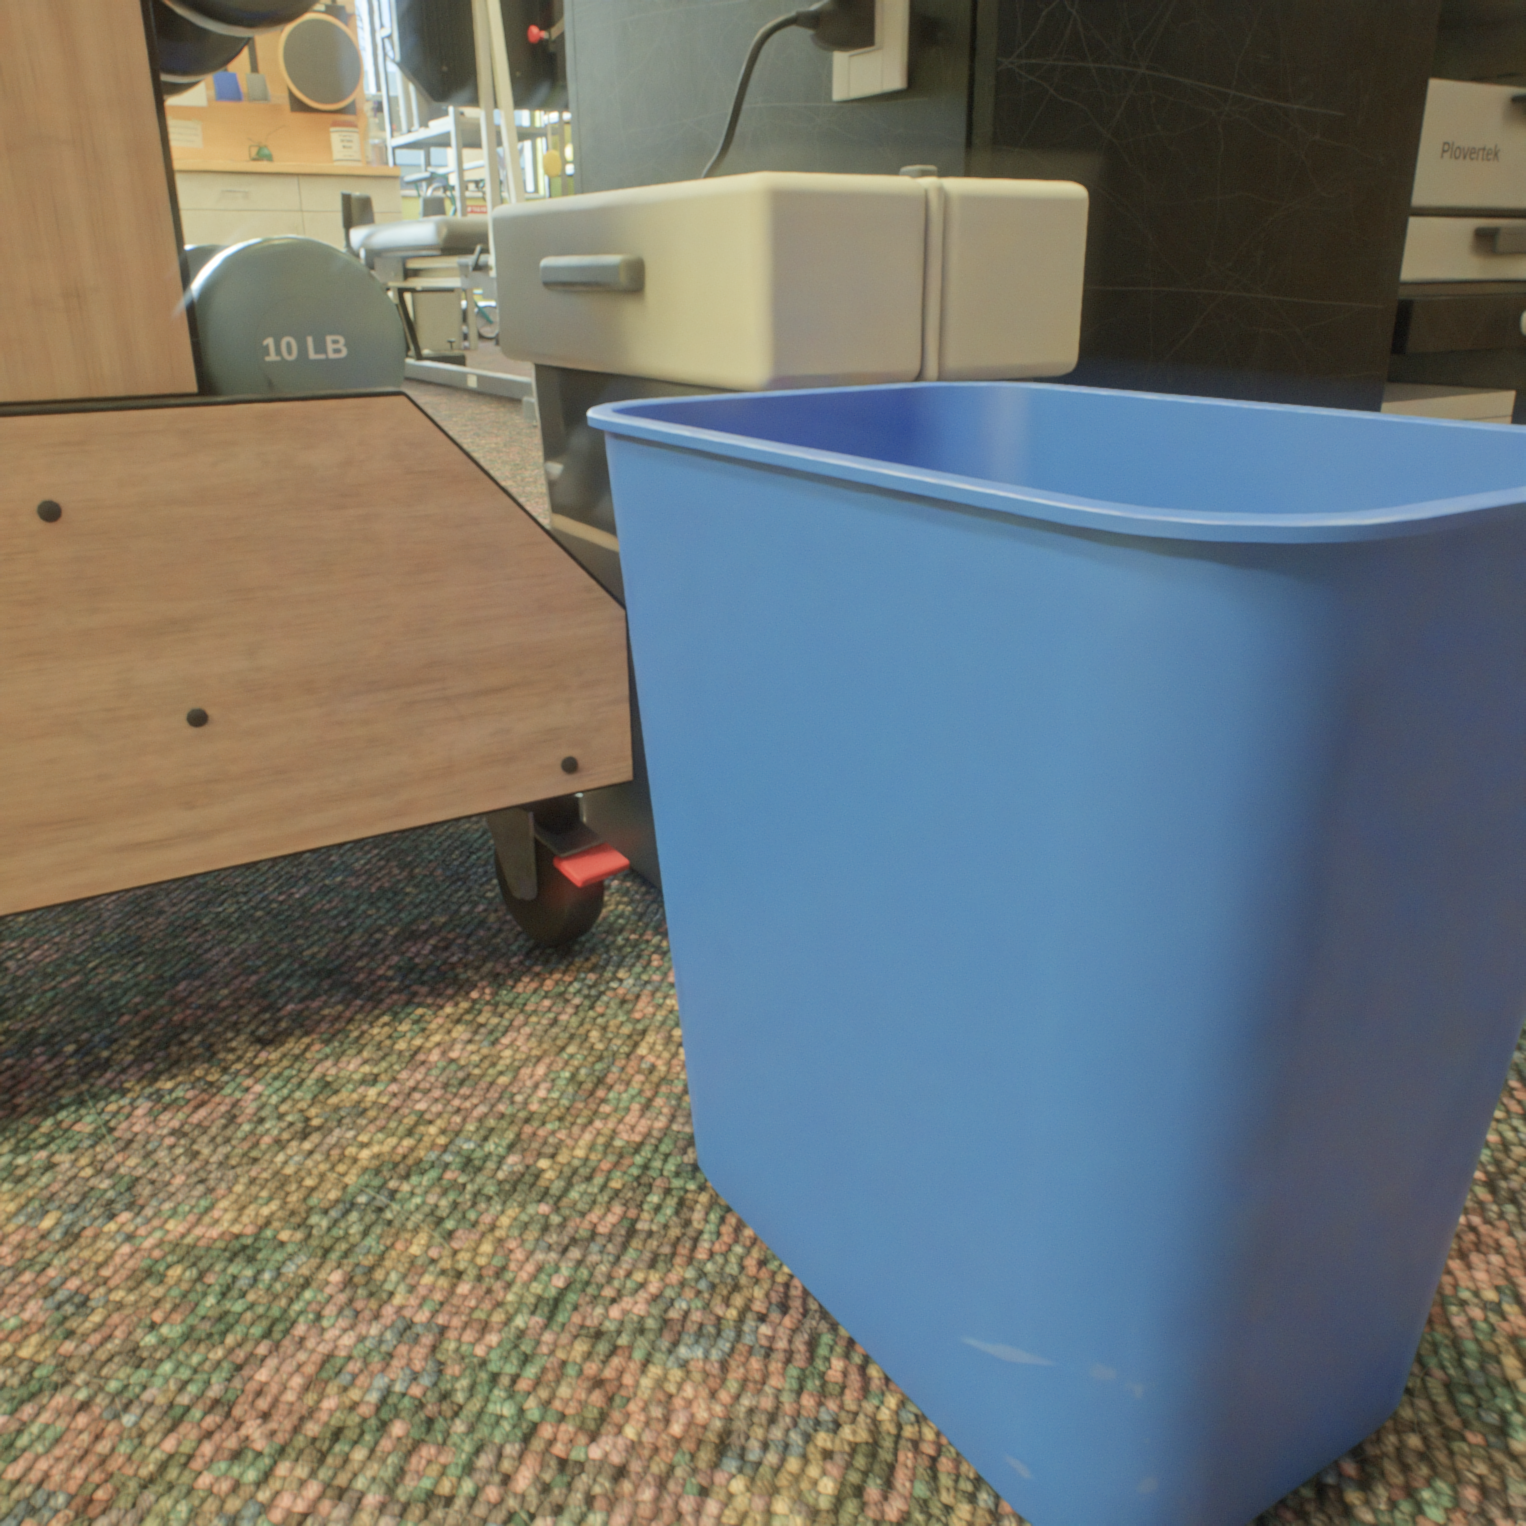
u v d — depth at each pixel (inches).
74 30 18.98
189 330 20.88
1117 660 10.56
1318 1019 11.83
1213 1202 12.35
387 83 268.46
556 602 24.71
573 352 27.29
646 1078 23.74
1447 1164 14.51
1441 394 44.05
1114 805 11.02
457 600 23.70
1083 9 29.07
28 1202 20.70
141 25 19.38
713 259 21.94
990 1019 13.16
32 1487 15.82
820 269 21.41
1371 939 11.85
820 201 21.06
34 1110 22.98
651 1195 20.73
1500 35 49.94
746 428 19.61
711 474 15.15
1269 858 10.83
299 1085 23.62
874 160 32.24
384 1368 17.49
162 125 19.91
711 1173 20.48
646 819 30.29
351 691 23.17
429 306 246.40
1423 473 15.63
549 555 24.37
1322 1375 14.66
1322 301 35.73
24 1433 16.56
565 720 25.52
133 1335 18.08
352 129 231.24
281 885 31.38
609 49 42.49
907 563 12.46
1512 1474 15.81
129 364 20.54
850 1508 15.45
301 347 24.15
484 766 24.91
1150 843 10.97
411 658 23.57
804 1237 18.16
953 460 21.52
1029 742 11.62
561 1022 25.54
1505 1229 19.83
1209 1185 12.26
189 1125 22.54
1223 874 10.88
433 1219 20.24
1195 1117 11.92
